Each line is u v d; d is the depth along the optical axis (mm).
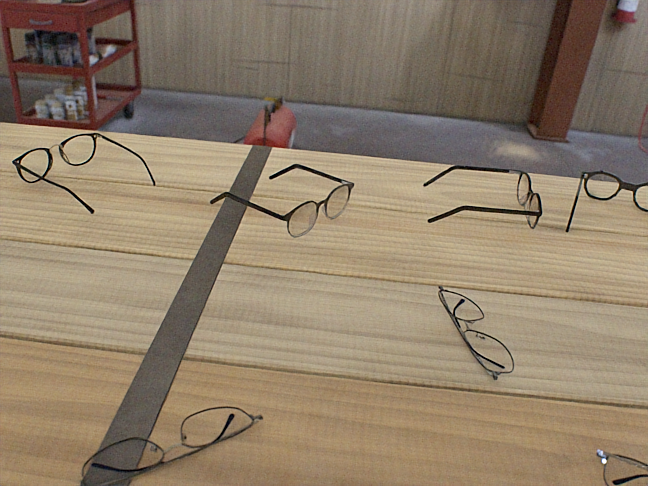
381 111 4900
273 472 428
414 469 439
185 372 510
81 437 441
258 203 791
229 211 762
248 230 727
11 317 554
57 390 480
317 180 866
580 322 612
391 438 463
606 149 4528
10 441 432
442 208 817
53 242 675
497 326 597
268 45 4732
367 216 781
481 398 508
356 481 427
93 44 3809
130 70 4920
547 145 4496
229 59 4812
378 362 538
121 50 3894
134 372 505
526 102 4781
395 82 4794
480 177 920
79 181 810
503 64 4651
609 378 540
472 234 759
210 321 572
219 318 577
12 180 799
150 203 770
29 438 436
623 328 608
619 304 653
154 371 505
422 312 608
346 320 588
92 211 732
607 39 4487
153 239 693
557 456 458
